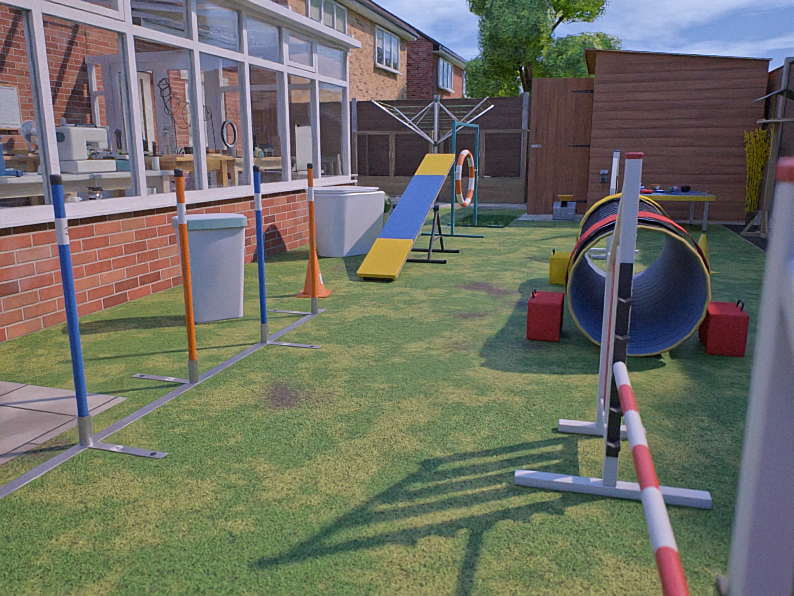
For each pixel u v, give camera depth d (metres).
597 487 1.789
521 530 1.631
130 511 1.725
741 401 2.461
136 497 1.794
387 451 2.061
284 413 2.363
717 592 0.570
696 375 2.745
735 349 2.972
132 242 4.127
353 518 1.687
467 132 11.533
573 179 9.322
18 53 7.444
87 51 8.422
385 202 7.797
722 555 1.529
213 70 7.875
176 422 2.289
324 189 5.665
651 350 2.995
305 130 7.129
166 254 4.461
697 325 2.875
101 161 4.396
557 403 2.446
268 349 3.126
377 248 5.045
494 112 12.132
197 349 3.130
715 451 2.054
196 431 2.214
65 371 2.825
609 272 2.049
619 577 1.451
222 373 2.791
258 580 1.445
